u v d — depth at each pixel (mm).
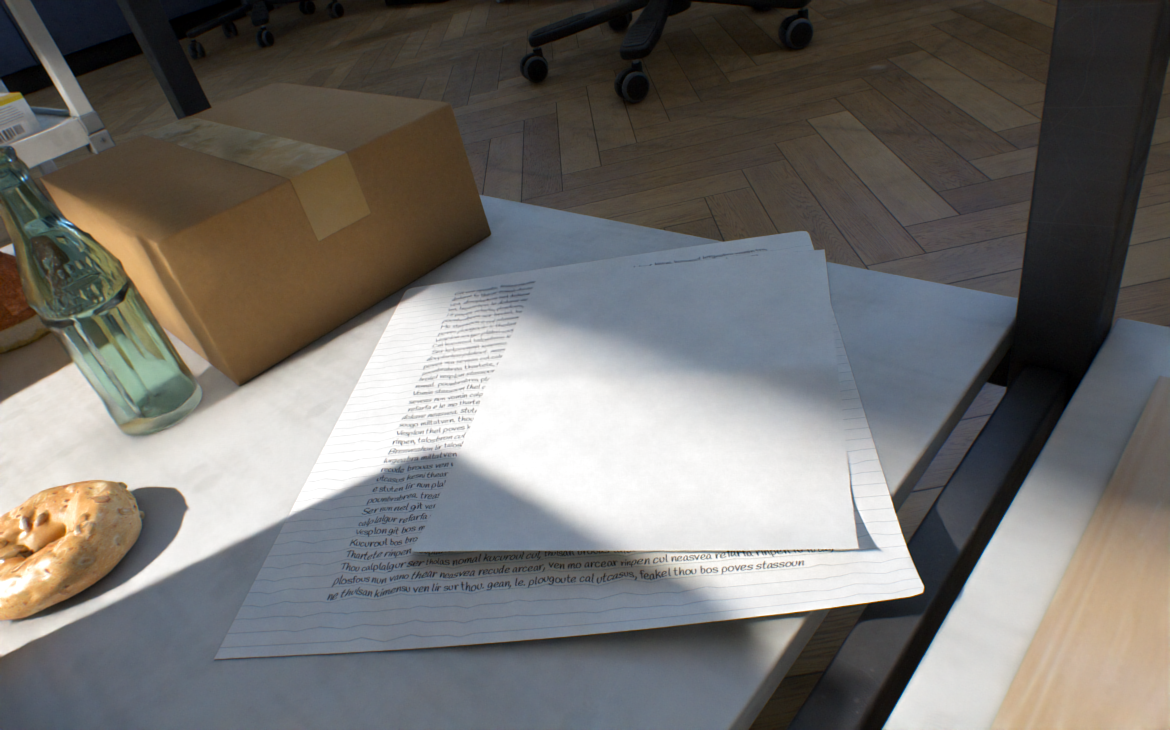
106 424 570
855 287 508
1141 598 296
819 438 403
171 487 490
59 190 674
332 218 584
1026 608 306
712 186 1170
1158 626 287
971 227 926
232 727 338
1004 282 825
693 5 2123
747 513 371
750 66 1593
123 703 361
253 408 545
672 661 319
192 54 3184
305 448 494
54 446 561
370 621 369
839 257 934
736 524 366
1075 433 371
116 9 3547
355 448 481
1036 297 419
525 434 456
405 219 629
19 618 423
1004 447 397
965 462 394
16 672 391
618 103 1582
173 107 1109
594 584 359
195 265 526
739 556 354
